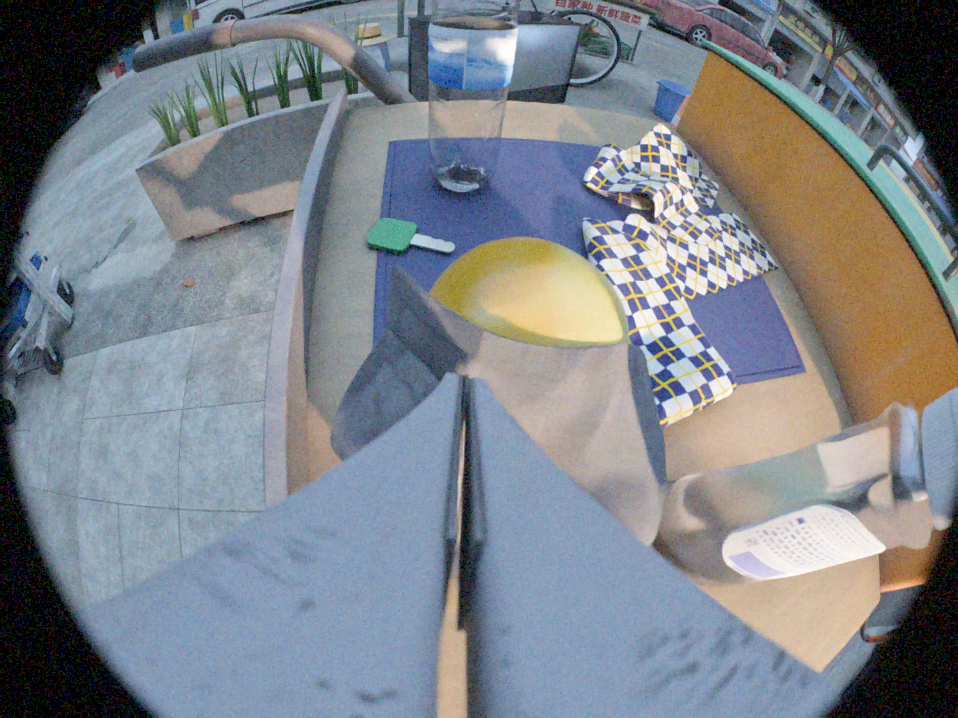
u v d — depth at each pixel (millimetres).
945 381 99
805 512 70
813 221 216
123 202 1180
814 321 238
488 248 123
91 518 556
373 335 186
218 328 908
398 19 1386
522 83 1447
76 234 1066
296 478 134
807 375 209
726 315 220
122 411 738
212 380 835
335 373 176
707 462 173
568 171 271
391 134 280
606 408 120
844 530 60
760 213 278
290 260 171
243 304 952
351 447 135
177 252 1028
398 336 132
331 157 240
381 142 273
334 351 181
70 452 619
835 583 136
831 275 210
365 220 225
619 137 320
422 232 222
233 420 797
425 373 118
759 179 266
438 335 113
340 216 226
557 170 270
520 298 108
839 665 508
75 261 976
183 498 678
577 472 135
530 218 238
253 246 1058
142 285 948
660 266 221
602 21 1454
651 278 216
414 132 283
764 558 91
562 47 1358
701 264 237
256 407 822
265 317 940
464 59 148
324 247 212
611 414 122
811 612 128
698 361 186
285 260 171
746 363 204
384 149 267
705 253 243
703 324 214
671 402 167
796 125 194
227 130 743
